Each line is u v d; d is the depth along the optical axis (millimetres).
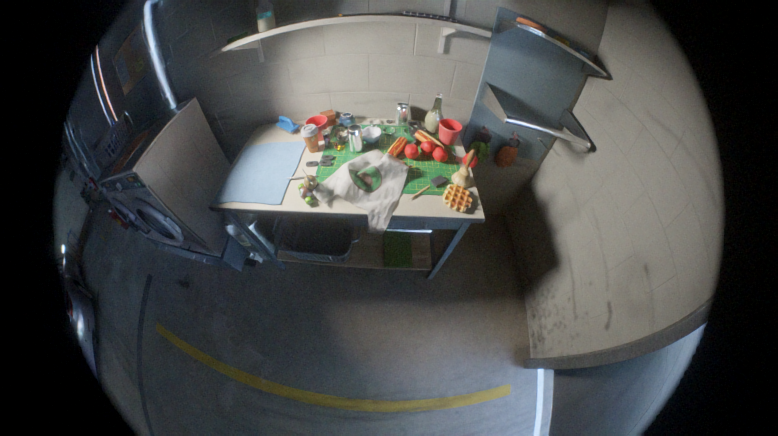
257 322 1187
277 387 938
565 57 592
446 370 1083
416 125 990
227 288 1295
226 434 559
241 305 1239
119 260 1110
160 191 624
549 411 753
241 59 700
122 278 1000
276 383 955
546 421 699
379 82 898
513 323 1243
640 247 425
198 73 677
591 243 768
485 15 561
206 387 774
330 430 802
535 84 777
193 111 768
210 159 1018
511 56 688
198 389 732
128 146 566
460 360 1118
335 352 1138
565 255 976
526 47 627
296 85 885
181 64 577
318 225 1438
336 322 1255
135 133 670
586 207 822
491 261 1533
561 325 878
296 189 770
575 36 478
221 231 1183
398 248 1376
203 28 464
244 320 1178
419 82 890
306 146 920
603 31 349
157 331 882
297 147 910
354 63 812
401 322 1275
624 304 455
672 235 232
